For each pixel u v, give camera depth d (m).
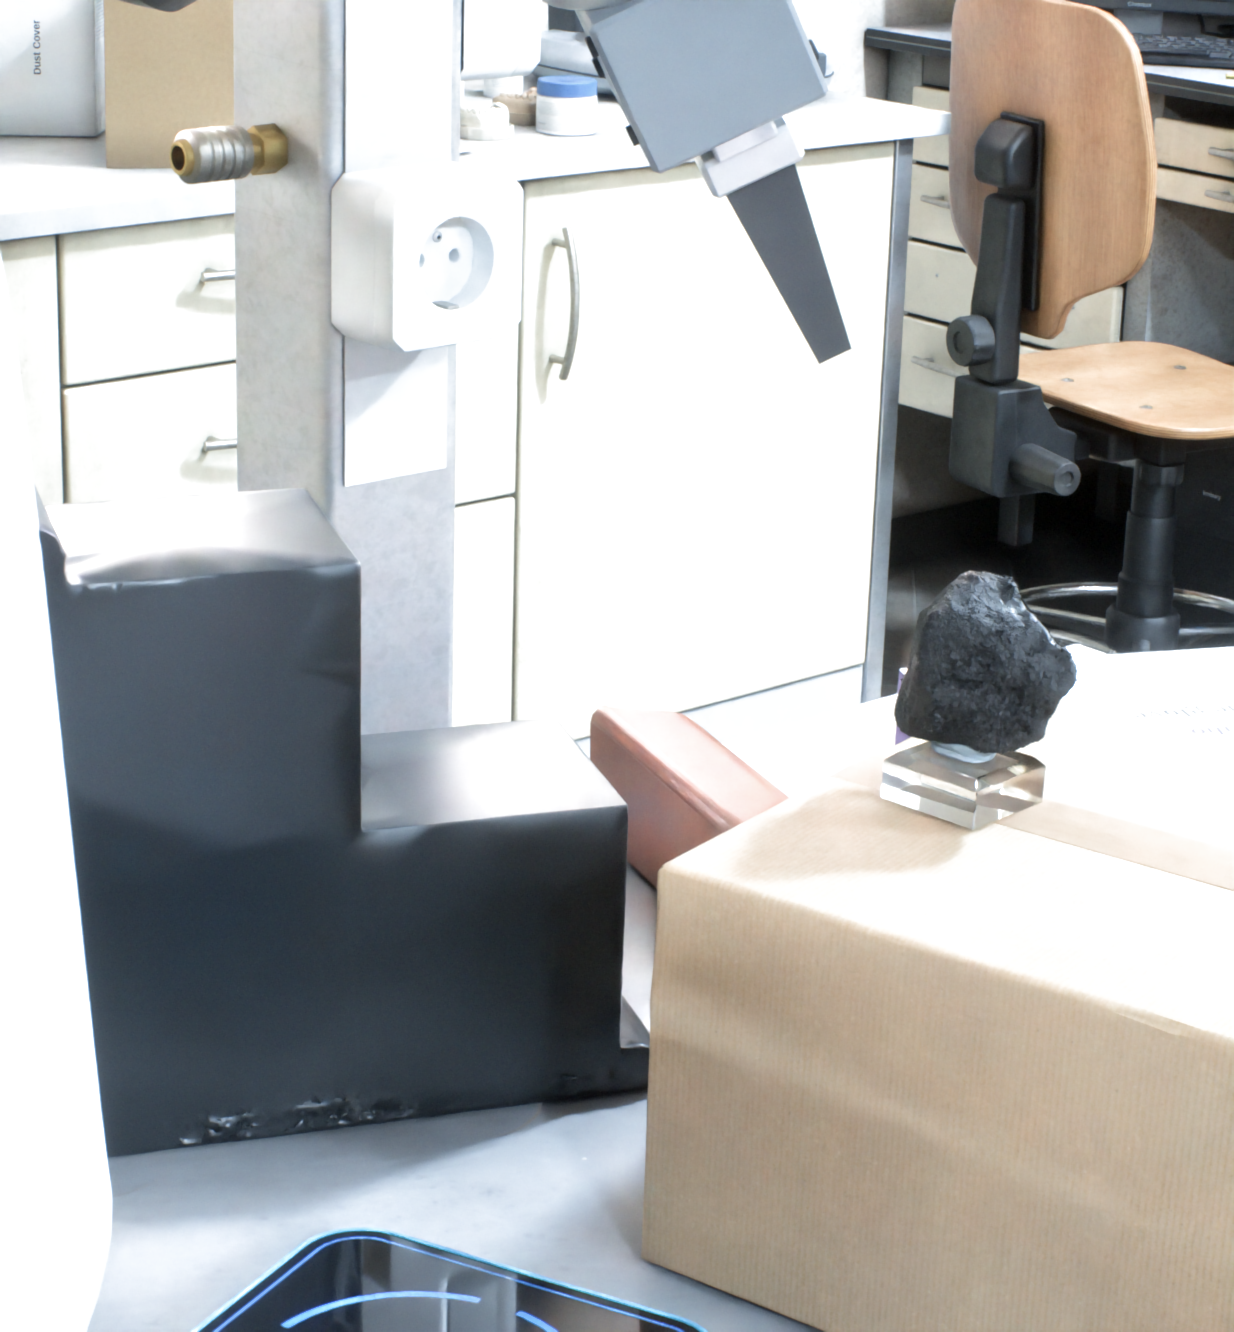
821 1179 0.896
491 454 3.064
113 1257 0.946
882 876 0.898
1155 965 0.843
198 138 1.181
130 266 2.716
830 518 3.427
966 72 3.398
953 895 0.886
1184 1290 0.827
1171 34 4.092
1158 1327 0.835
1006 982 0.837
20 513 0.239
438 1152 1.021
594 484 3.170
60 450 2.722
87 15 2.960
